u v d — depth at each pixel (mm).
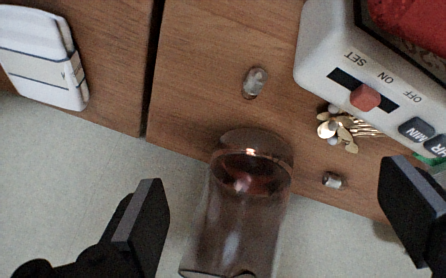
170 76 287
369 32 132
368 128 279
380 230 455
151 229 104
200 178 419
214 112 317
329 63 142
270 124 311
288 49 230
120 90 323
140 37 254
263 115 302
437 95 142
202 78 279
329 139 293
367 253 431
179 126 354
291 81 256
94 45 275
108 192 378
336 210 451
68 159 383
